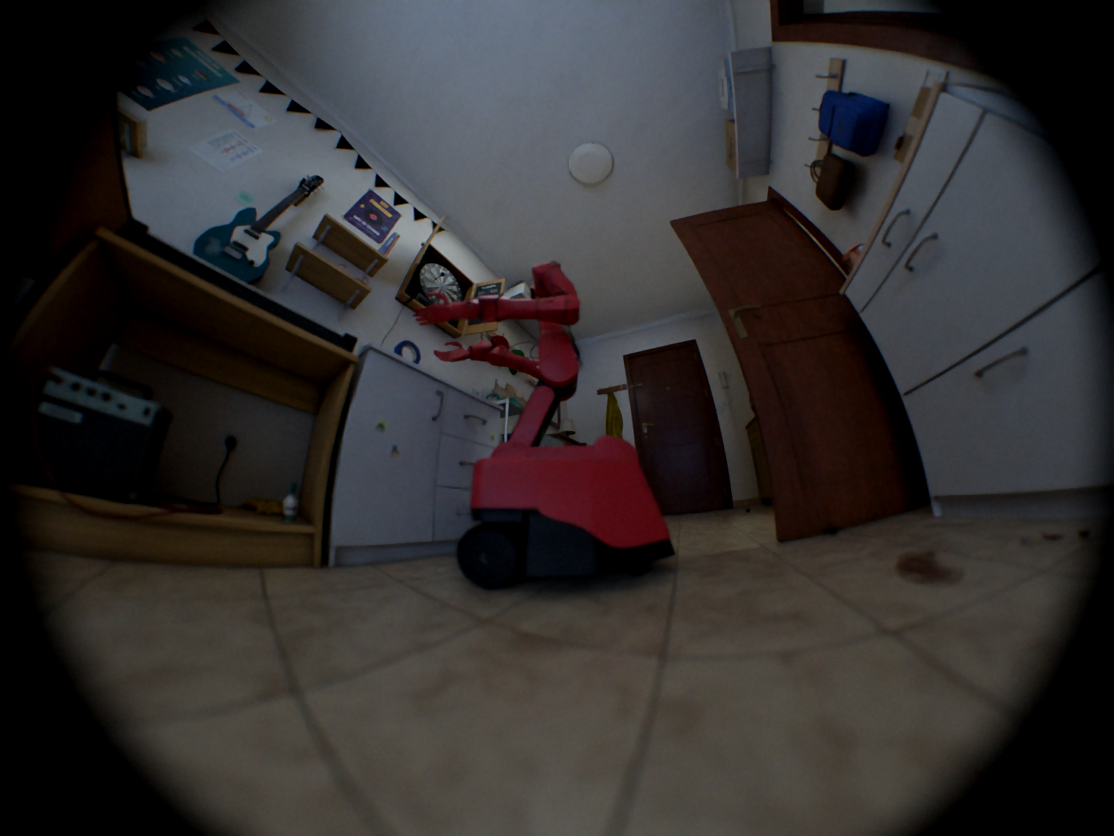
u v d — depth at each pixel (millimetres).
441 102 779
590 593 531
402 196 1239
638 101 840
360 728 90
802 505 654
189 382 344
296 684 104
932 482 310
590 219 1779
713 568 587
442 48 468
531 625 370
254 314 376
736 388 2435
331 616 264
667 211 1646
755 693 131
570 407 3340
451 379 1601
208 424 401
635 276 2405
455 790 59
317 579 387
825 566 366
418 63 515
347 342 667
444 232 1645
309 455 687
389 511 710
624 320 3125
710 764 71
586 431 3125
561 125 1026
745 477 2140
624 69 654
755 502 2012
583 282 2506
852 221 538
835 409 674
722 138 969
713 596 409
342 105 586
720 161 1139
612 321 3148
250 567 302
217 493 378
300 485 686
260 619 171
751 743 77
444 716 135
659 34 427
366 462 676
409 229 1320
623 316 3048
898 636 95
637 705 160
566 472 664
